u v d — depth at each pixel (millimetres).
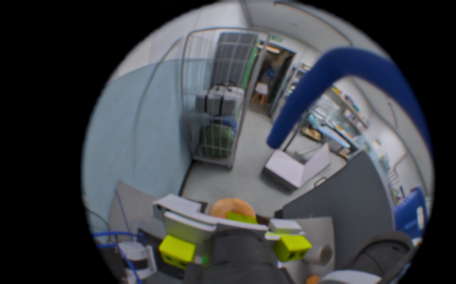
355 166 393
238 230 72
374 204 245
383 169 1535
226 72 825
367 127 1989
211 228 72
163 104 397
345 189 443
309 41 614
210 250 52
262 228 81
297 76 1437
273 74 2753
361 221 291
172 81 346
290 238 85
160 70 175
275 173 1394
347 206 404
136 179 323
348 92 1543
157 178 562
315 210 648
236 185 1368
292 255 73
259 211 1270
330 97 1919
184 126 821
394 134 930
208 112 757
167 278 110
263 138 2096
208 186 1236
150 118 333
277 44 934
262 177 1562
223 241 59
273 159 1523
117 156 148
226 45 472
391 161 1204
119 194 151
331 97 1908
